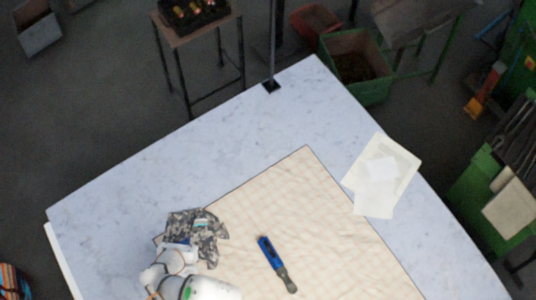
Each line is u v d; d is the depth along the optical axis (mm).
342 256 1456
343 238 1486
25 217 2425
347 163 1623
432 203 1544
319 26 3116
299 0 3272
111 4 3290
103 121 2751
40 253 2321
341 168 1613
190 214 1515
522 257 2292
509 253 2312
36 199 2485
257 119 1712
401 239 1482
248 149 1650
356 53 2949
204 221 1470
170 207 1540
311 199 1555
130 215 1524
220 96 2835
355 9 3046
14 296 1949
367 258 1451
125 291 1393
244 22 3153
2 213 2431
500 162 1708
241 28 2321
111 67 2965
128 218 1518
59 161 2612
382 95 2713
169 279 972
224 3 2217
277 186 1578
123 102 2820
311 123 1704
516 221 1594
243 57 2536
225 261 1449
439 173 2575
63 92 2871
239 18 2248
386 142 1665
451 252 1453
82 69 2965
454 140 2687
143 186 1578
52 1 3366
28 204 2467
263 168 1613
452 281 1402
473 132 2718
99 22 3192
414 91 2867
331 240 1483
